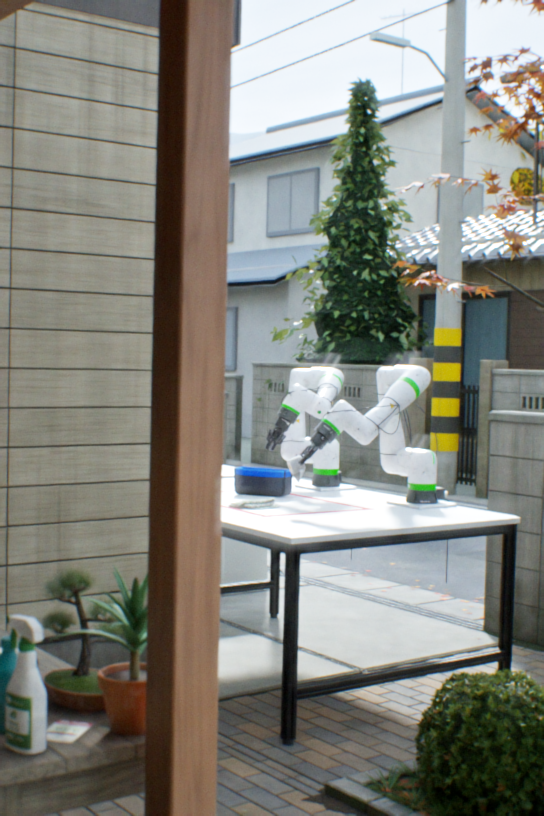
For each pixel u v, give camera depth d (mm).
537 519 6124
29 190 4336
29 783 2164
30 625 2183
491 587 6395
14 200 4301
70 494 4510
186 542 2130
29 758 2165
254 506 5169
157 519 2169
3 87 4251
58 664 2832
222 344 2155
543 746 3639
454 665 4949
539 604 6120
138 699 2291
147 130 4629
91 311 4523
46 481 4444
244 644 6005
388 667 5615
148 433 4709
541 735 3666
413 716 4845
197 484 2138
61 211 4420
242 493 5702
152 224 4667
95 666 4619
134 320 4641
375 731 4642
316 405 5759
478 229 16732
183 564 2128
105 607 2348
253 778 4086
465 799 3724
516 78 3763
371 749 4421
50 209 4392
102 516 4601
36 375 4396
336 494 5814
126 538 4672
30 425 4391
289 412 5746
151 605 2190
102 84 4495
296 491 5903
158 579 2168
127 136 4575
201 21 2088
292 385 6181
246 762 4253
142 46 4593
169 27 2119
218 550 2174
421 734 3929
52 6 4348
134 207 4612
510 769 3588
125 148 4573
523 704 3766
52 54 4365
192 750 2163
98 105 4490
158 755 2176
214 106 2115
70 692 2440
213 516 2163
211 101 2111
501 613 5132
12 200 4298
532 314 14999
